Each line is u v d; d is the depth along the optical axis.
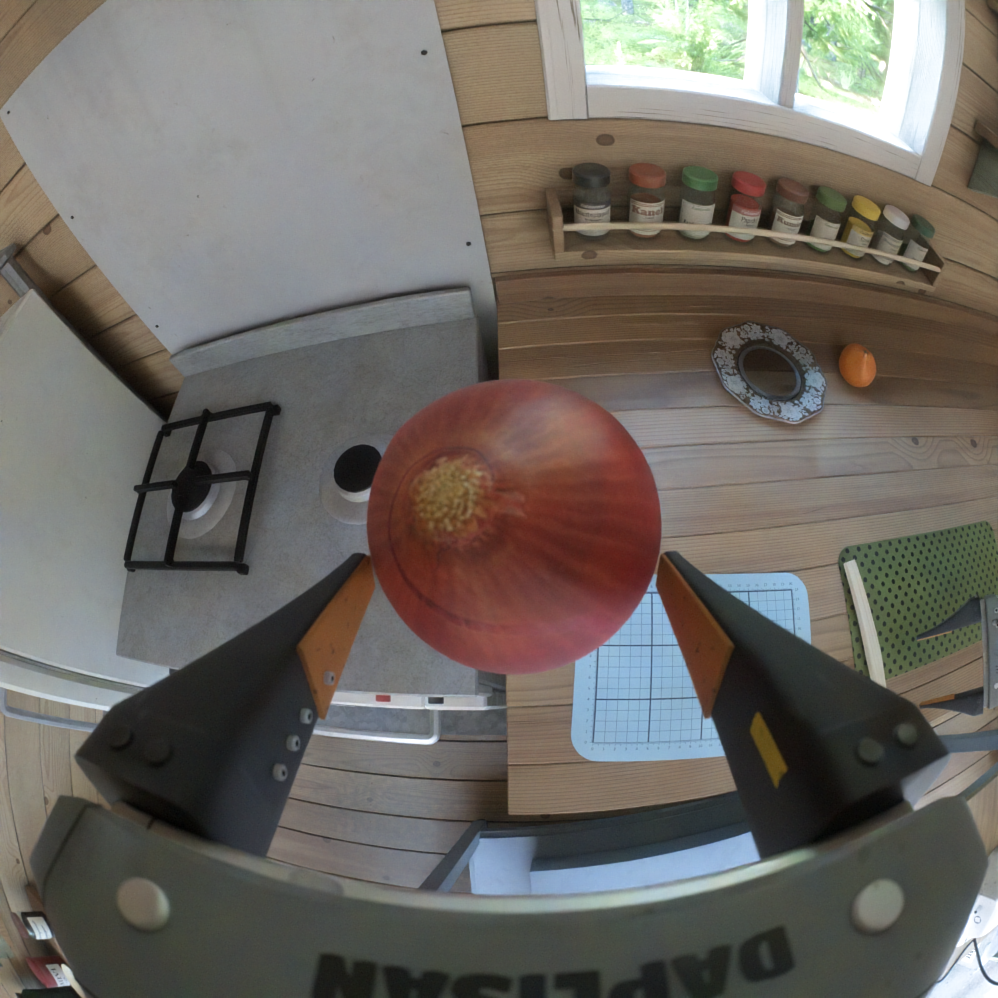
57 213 0.335
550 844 0.895
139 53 0.191
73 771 0.696
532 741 0.380
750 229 0.411
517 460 0.076
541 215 0.491
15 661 0.333
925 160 0.275
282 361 0.617
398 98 0.339
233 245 0.483
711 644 0.074
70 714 0.763
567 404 0.092
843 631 0.370
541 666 0.092
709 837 0.796
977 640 0.316
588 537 0.079
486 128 0.383
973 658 0.310
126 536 0.598
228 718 0.050
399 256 0.538
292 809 1.112
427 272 0.566
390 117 0.359
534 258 0.552
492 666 0.092
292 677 0.067
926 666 0.328
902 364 0.489
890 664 0.341
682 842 0.813
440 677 0.411
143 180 0.352
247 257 0.506
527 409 0.088
